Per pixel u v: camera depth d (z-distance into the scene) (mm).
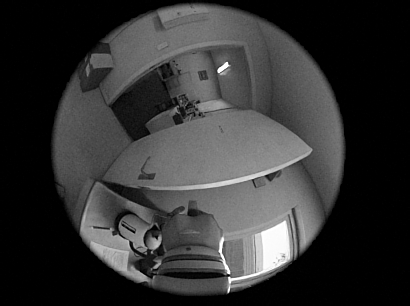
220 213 469
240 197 510
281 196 365
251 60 425
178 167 400
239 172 284
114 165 701
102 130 641
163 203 625
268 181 504
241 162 317
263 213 352
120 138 976
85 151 370
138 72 509
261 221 317
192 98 3426
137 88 1321
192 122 917
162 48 367
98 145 576
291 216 241
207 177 311
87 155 396
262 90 653
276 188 430
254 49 313
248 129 497
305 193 237
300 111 337
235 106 1937
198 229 60
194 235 52
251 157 318
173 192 697
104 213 138
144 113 1626
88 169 382
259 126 490
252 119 605
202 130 664
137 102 1378
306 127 315
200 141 536
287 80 317
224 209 483
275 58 258
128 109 1143
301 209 184
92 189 131
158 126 1616
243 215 403
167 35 253
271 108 785
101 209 134
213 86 3014
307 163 339
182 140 621
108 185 619
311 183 237
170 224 68
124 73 464
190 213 87
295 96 325
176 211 138
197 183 302
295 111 403
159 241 191
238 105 1935
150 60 450
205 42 350
